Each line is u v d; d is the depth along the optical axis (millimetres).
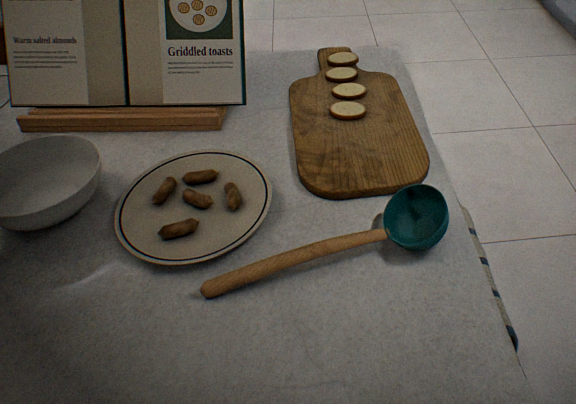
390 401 497
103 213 687
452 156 2165
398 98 893
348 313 573
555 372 1423
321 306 580
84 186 639
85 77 840
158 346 538
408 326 562
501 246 1779
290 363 526
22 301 578
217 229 660
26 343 538
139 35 838
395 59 1039
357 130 817
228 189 697
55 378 509
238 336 549
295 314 571
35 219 610
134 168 760
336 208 702
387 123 834
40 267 615
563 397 1368
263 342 544
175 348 536
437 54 2880
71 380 508
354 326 560
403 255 640
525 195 1984
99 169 671
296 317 568
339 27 3131
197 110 837
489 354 538
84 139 715
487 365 528
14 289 590
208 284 579
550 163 2140
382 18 3246
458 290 600
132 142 809
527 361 1447
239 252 639
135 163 769
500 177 2065
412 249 621
